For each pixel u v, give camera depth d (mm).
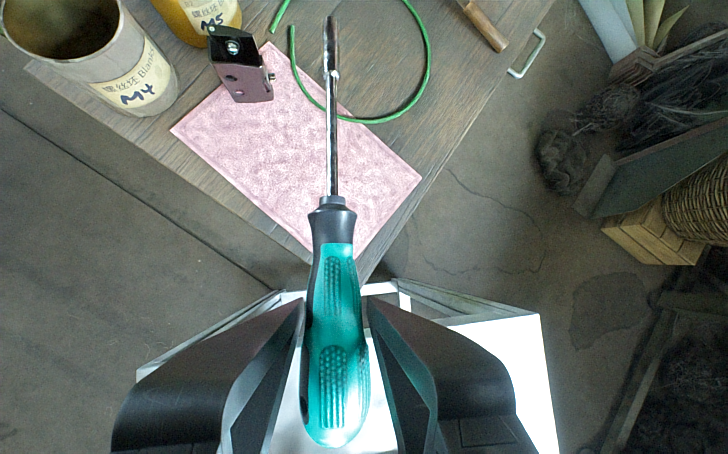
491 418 67
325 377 114
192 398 60
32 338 985
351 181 392
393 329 98
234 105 378
